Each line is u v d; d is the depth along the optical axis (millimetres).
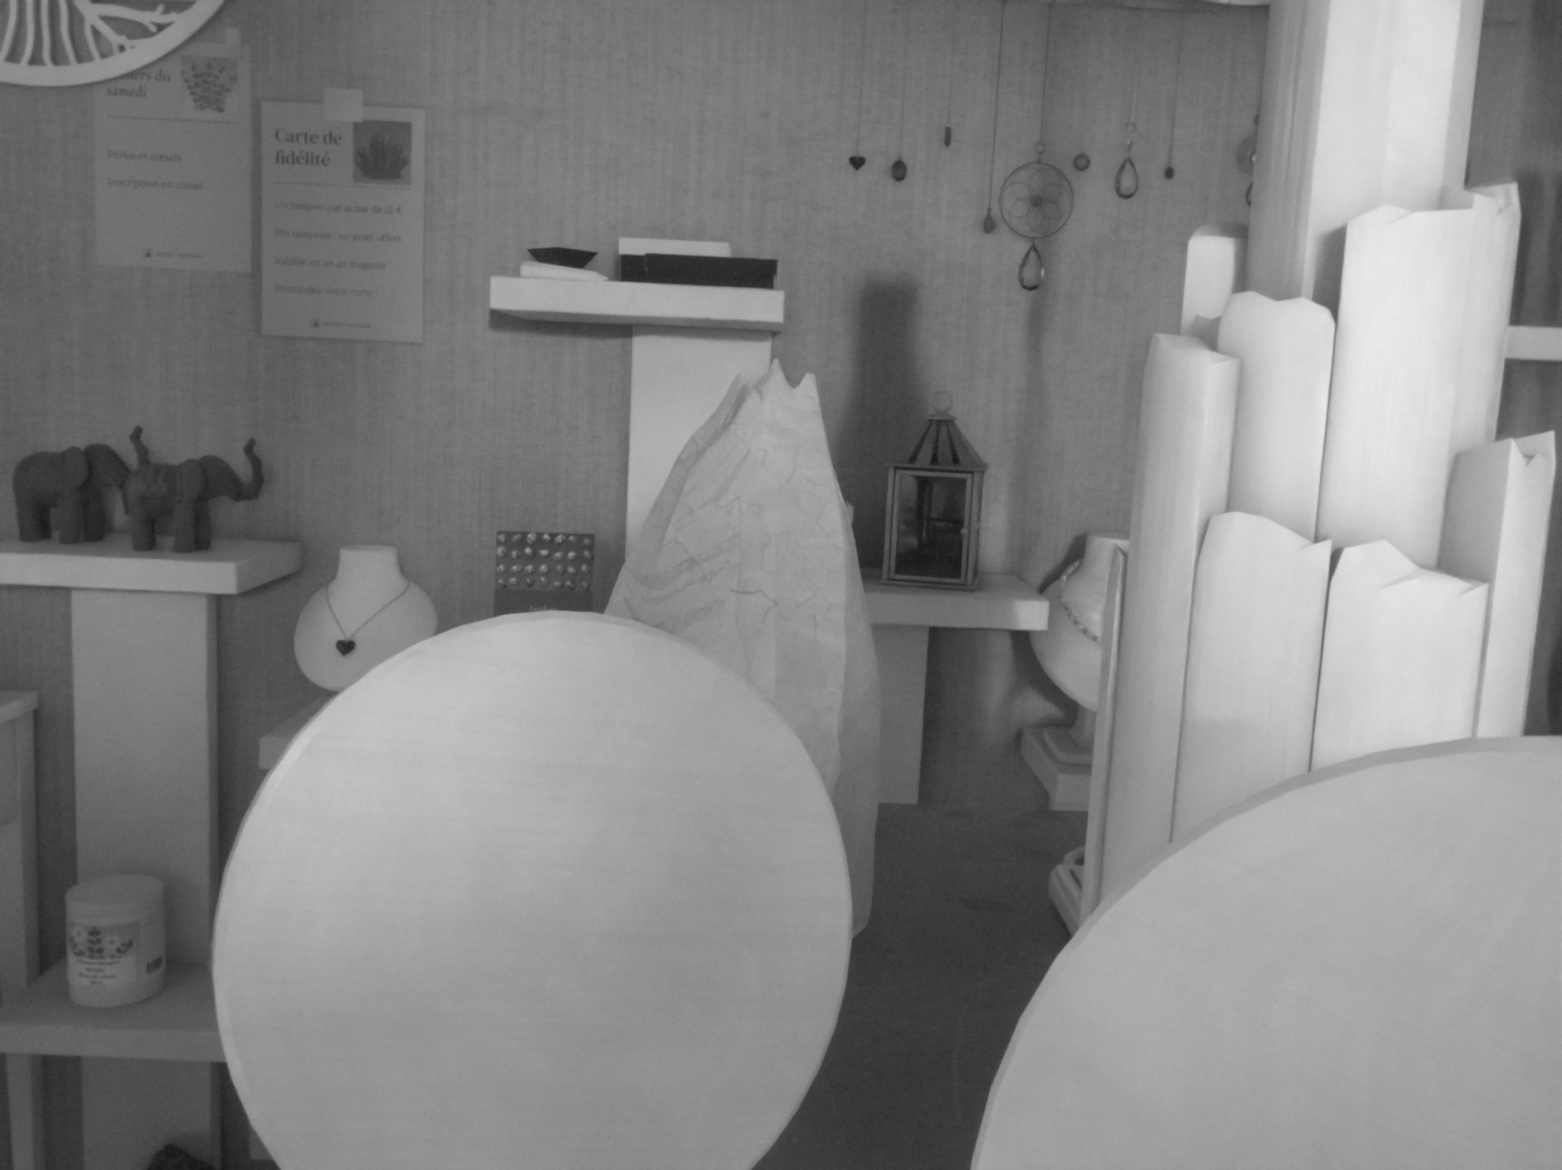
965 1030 417
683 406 1793
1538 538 291
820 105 1781
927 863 566
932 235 1805
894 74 1777
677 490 467
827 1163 342
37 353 1817
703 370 1787
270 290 1807
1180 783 300
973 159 1792
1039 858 579
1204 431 290
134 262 1801
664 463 1803
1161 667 302
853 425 1838
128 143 1780
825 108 1782
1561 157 1944
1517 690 295
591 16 1764
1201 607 293
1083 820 635
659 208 1798
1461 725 283
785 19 1767
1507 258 291
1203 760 295
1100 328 1823
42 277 1803
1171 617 299
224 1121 1966
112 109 1774
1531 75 1928
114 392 1824
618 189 1794
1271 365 289
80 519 1715
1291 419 288
